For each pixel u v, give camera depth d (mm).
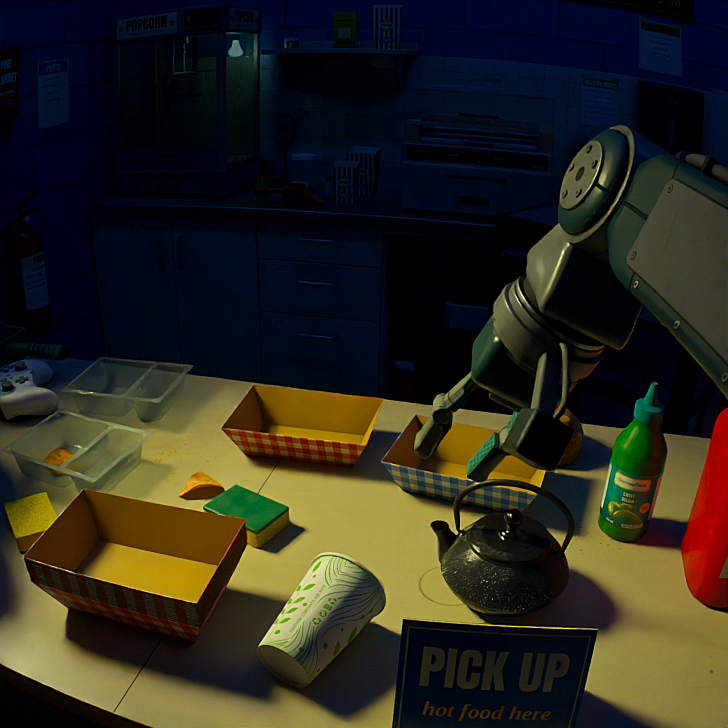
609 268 366
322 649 577
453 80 2960
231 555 658
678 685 566
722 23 2504
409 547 773
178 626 600
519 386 416
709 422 2671
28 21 2231
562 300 365
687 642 617
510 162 2550
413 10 2872
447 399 451
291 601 611
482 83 2935
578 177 354
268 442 909
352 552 764
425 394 3365
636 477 735
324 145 3222
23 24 2207
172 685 580
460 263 3290
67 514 685
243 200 2903
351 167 2834
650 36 2649
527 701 521
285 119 3171
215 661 611
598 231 338
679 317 251
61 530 670
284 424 1010
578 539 781
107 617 638
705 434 2696
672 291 259
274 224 2793
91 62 2741
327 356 2974
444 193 2646
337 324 2905
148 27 2668
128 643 622
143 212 2881
